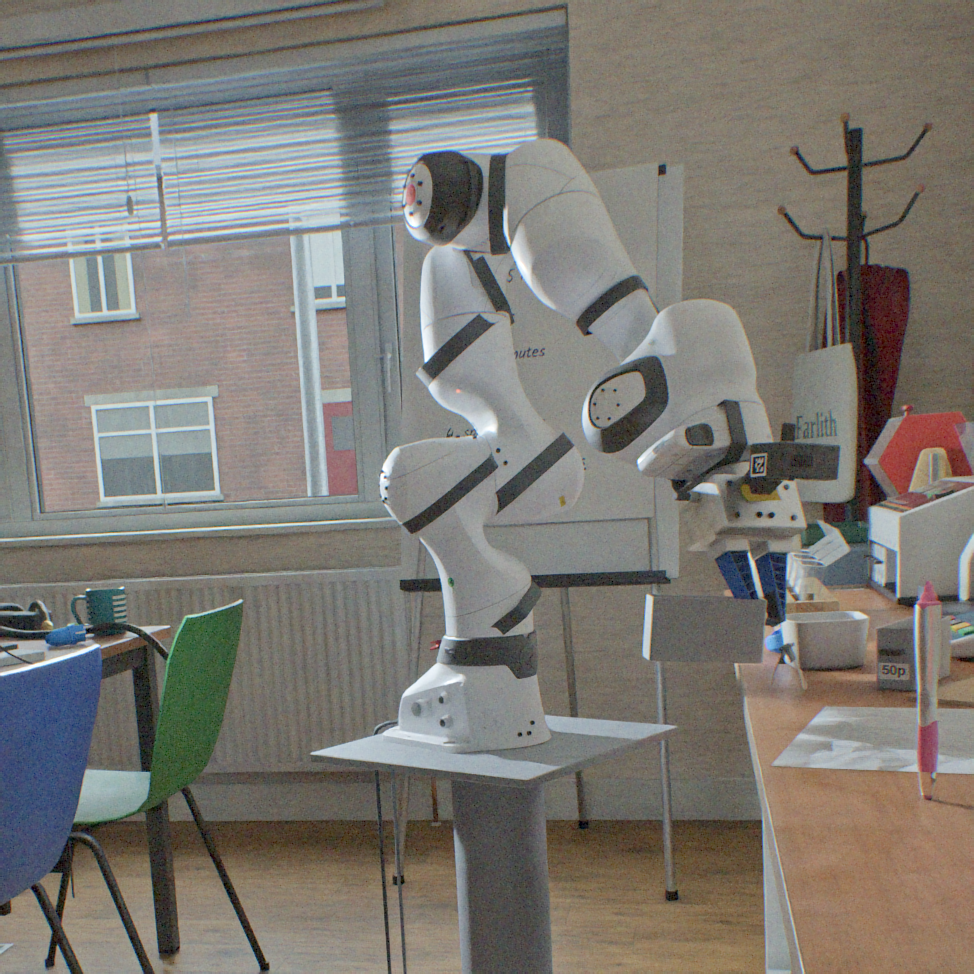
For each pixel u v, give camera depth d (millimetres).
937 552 1968
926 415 2496
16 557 4207
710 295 3617
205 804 4189
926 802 907
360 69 3848
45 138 4003
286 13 3608
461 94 3708
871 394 3418
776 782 986
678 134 3568
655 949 2856
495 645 1668
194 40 3808
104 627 2790
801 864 787
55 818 2012
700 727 3820
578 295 1490
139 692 2921
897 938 661
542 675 3896
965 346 3502
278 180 3857
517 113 3687
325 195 3833
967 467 2495
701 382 1323
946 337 3509
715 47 3514
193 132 3883
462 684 1677
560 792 3926
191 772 2621
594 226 1463
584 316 1506
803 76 3480
